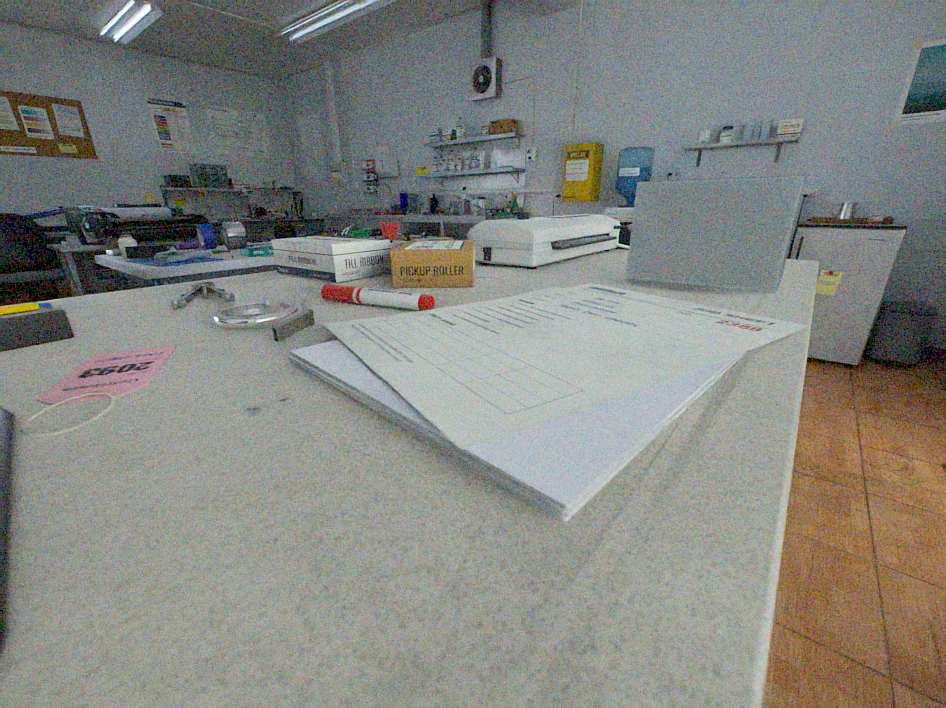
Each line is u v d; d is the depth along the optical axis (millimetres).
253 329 344
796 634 1009
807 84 2691
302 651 97
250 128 5987
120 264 1572
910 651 968
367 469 163
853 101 2585
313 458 170
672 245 469
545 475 144
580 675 91
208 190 5557
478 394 202
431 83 4501
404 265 499
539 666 93
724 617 104
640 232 486
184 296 422
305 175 6422
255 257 1678
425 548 125
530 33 3697
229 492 151
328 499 147
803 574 1170
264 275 617
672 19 3035
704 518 136
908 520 1361
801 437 1842
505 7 3771
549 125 3822
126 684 91
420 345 273
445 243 574
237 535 131
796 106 2752
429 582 114
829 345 2576
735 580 114
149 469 165
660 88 3201
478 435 165
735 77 2905
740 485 151
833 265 2459
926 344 2684
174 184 5216
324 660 95
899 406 2106
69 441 185
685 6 2967
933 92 2376
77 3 3777
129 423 200
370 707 86
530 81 3818
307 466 165
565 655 95
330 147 5864
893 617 1047
